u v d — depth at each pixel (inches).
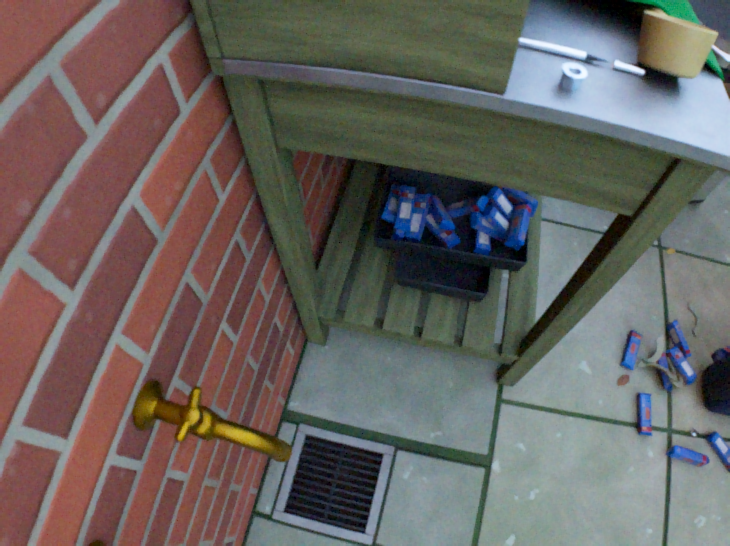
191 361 22.56
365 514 38.80
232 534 34.24
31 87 9.72
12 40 8.70
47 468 12.80
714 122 15.06
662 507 37.62
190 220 19.76
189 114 17.57
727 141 14.56
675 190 17.31
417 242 40.67
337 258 42.53
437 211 39.59
